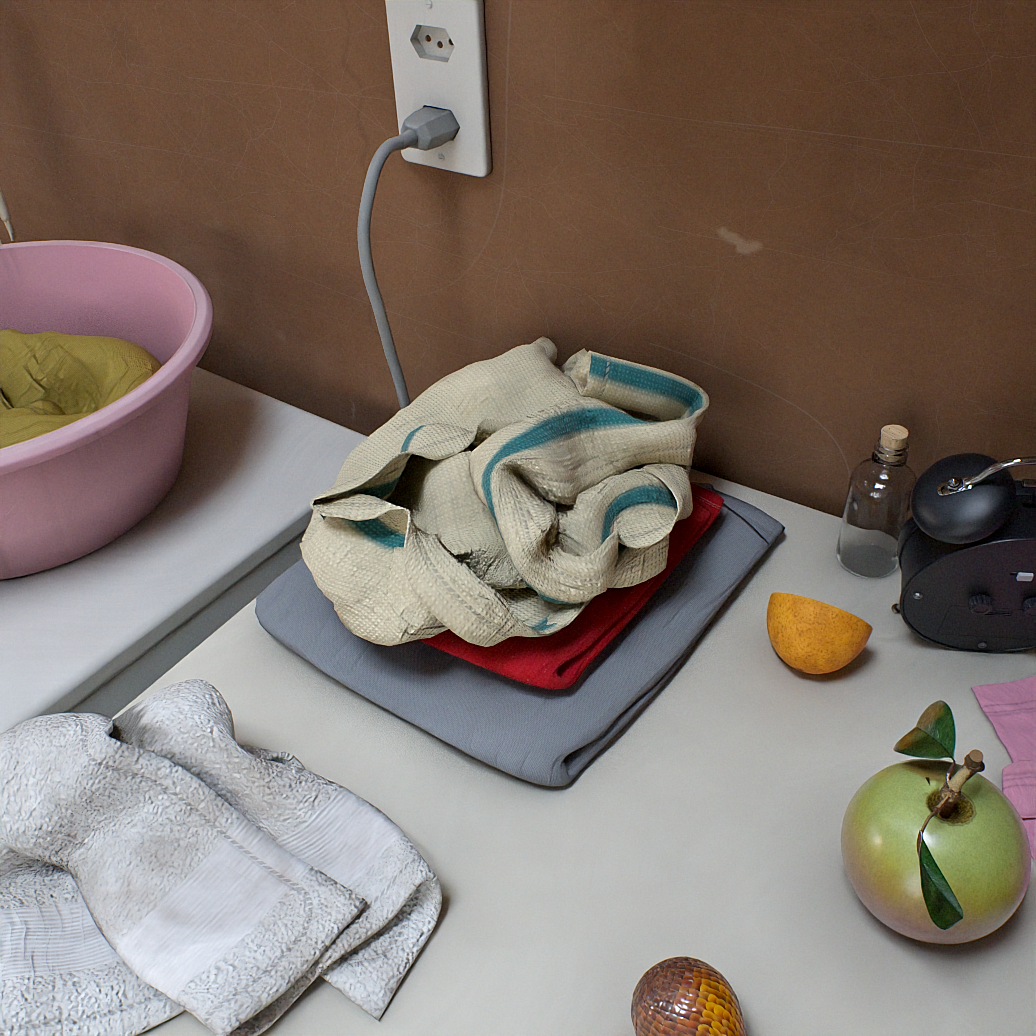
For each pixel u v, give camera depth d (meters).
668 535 0.613
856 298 0.649
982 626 0.608
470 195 0.770
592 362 0.675
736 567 0.669
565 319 0.785
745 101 0.621
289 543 0.820
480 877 0.525
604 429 0.627
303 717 0.608
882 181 0.602
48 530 0.734
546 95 0.691
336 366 0.962
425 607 0.561
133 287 0.886
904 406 0.671
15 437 0.722
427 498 0.611
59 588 0.754
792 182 0.632
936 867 0.437
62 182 1.040
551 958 0.491
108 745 0.491
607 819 0.548
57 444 0.667
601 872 0.525
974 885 0.445
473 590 0.548
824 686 0.612
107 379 0.822
